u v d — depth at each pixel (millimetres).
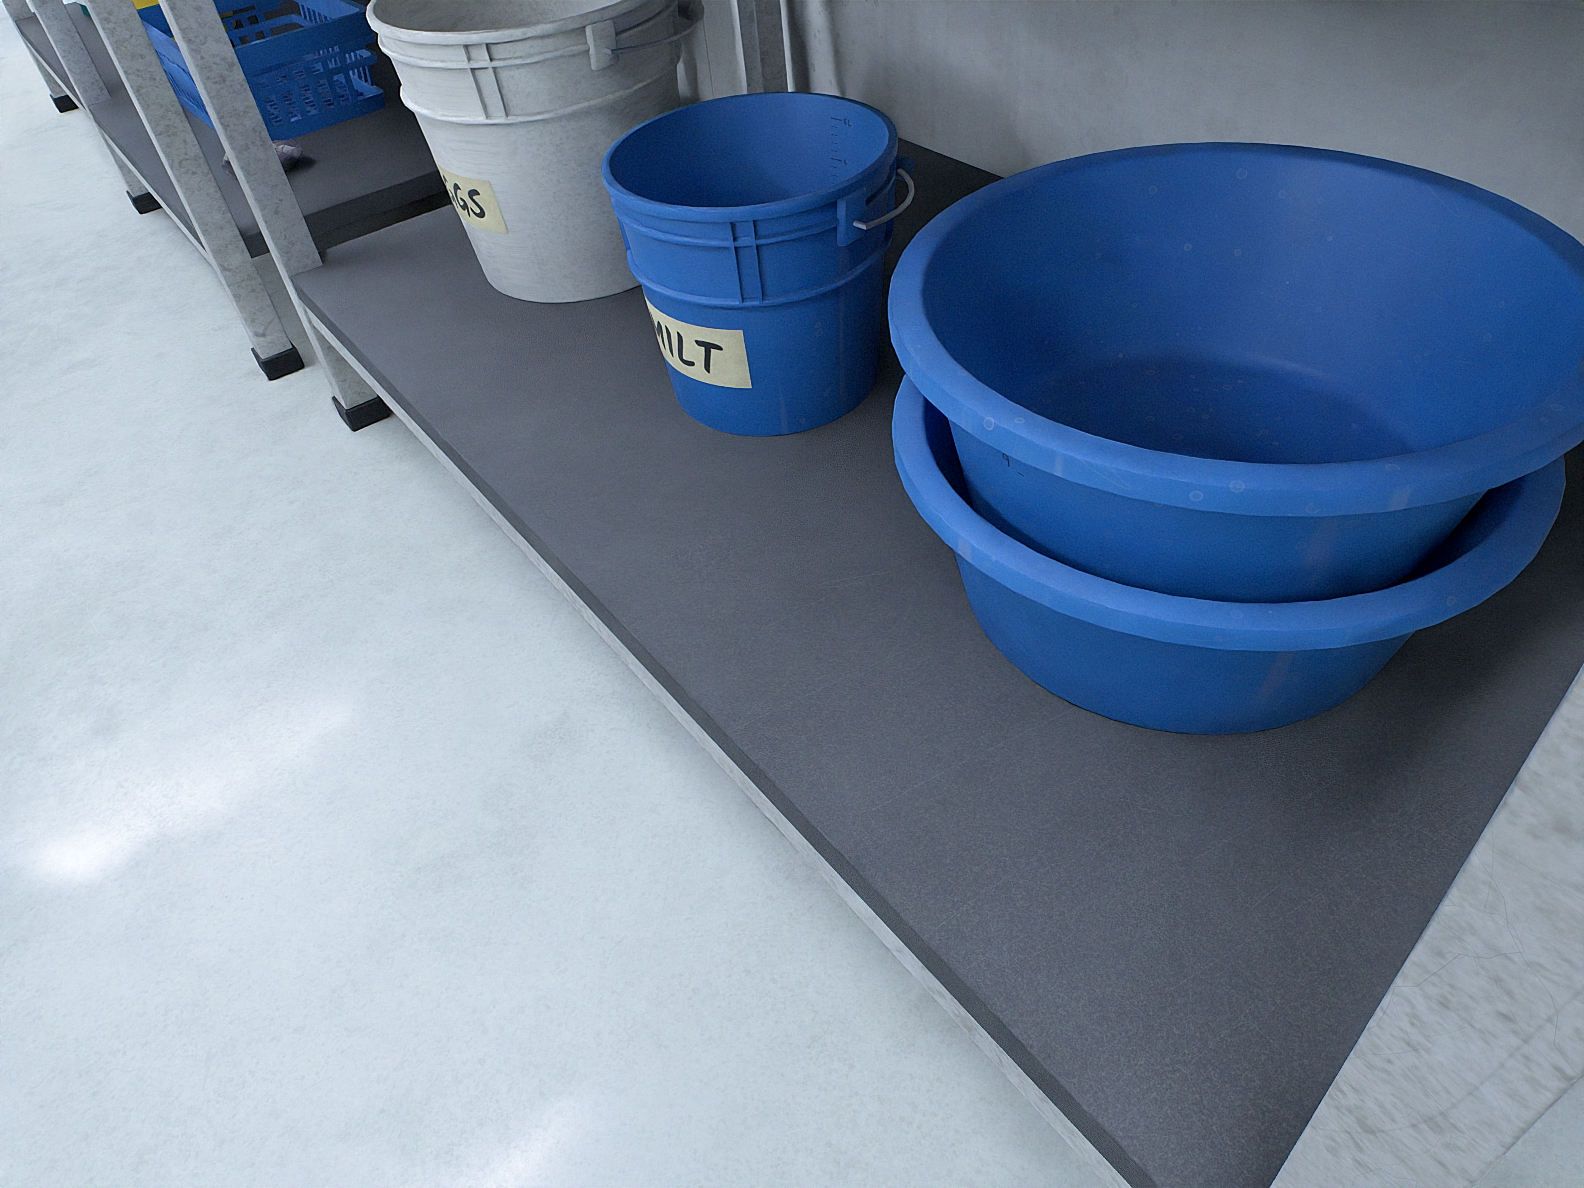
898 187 1202
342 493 1227
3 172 2092
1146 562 538
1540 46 766
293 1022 771
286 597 1106
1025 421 501
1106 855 580
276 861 872
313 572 1131
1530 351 568
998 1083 696
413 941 808
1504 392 583
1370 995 514
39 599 1141
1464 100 821
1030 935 551
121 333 1561
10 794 949
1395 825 577
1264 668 563
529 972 782
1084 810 602
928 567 755
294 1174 695
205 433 1346
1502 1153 277
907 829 603
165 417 1382
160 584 1140
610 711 954
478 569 1110
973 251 669
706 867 831
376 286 1146
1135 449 478
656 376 967
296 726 976
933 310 622
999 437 505
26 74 2562
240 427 1348
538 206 1001
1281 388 720
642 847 849
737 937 786
